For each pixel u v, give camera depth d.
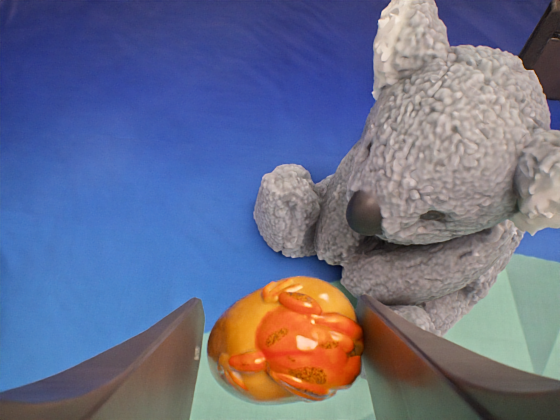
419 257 0.290
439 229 0.232
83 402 0.065
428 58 0.211
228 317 0.135
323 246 0.318
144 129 0.418
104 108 0.430
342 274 0.331
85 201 0.385
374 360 0.124
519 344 0.326
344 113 0.423
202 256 0.360
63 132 0.418
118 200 0.385
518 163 0.195
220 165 0.399
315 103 0.429
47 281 0.353
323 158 0.401
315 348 0.120
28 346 0.331
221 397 0.313
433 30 0.209
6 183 0.394
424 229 0.232
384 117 0.221
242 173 0.395
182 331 0.117
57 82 0.445
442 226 0.228
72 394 0.065
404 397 0.099
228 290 0.348
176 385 0.113
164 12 0.488
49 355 0.328
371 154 0.225
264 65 0.451
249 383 0.128
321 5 0.489
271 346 0.122
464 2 0.488
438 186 0.205
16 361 0.326
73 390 0.069
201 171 0.396
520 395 0.055
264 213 0.328
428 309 0.311
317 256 0.359
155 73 0.449
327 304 0.130
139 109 0.429
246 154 0.404
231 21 0.480
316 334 0.122
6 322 0.339
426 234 0.236
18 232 0.372
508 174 0.199
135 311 0.341
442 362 0.082
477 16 0.478
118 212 0.379
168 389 0.106
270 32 0.472
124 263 0.359
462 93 0.194
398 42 0.211
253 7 0.490
